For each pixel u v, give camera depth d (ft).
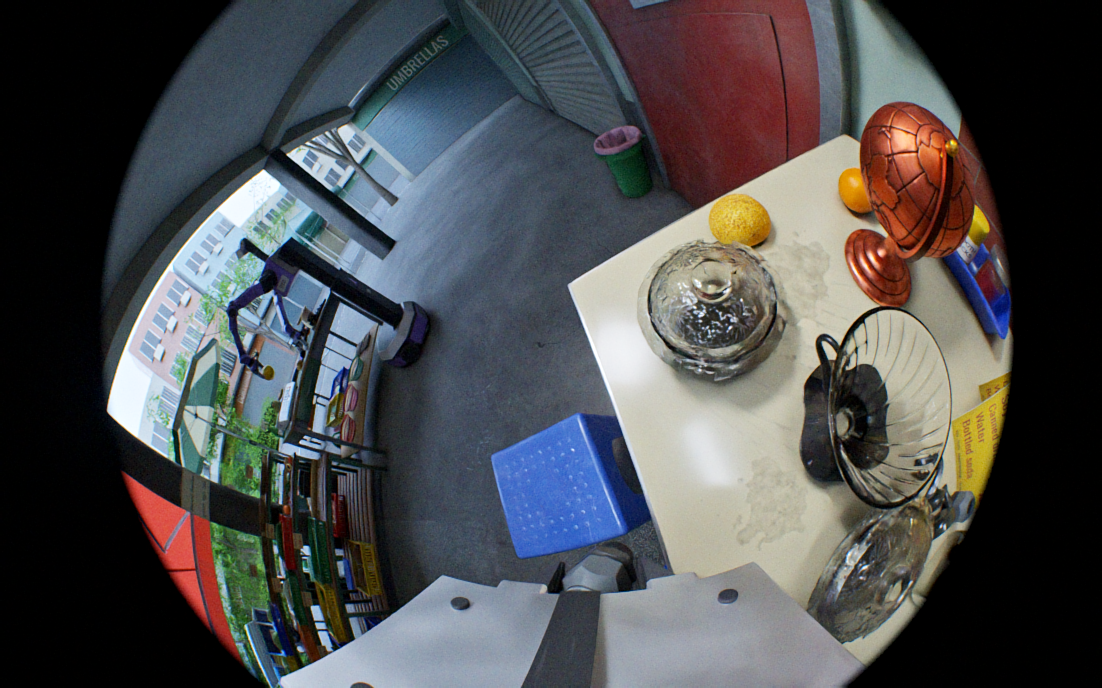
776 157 1.340
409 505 4.129
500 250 6.086
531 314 4.580
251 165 4.645
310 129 8.403
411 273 8.999
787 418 0.496
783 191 0.729
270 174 6.400
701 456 0.589
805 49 0.386
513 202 6.976
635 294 0.922
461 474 3.845
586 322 0.981
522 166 8.074
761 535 0.393
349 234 11.301
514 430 3.726
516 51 6.451
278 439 21.012
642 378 0.780
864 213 0.473
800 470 0.414
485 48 11.895
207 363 4.075
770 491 0.440
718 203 0.771
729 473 0.526
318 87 6.212
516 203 6.845
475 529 3.239
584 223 4.943
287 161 6.830
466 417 4.335
